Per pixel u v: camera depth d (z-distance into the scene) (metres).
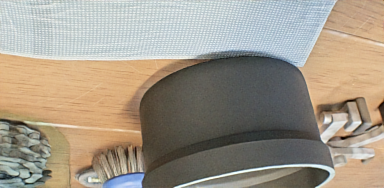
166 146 0.250
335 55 0.278
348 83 0.314
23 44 0.230
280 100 0.248
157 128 0.259
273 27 0.243
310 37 0.255
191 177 0.230
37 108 0.296
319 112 0.352
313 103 0.336
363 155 0.406
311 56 0.276
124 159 0.383
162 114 0.258
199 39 0.246
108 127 0.333
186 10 0.224
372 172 0.530
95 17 0.220
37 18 0.215
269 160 0.226
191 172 0.231
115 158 0.371
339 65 0.290
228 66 0.251
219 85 0.247
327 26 0.249
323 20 0.241
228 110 0.240
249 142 0.229
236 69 0.250
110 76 0.272
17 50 0.234
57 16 0.215
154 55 0.255
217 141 0.233
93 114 0.313
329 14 0.240
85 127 0.331
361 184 0.574
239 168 0.224
